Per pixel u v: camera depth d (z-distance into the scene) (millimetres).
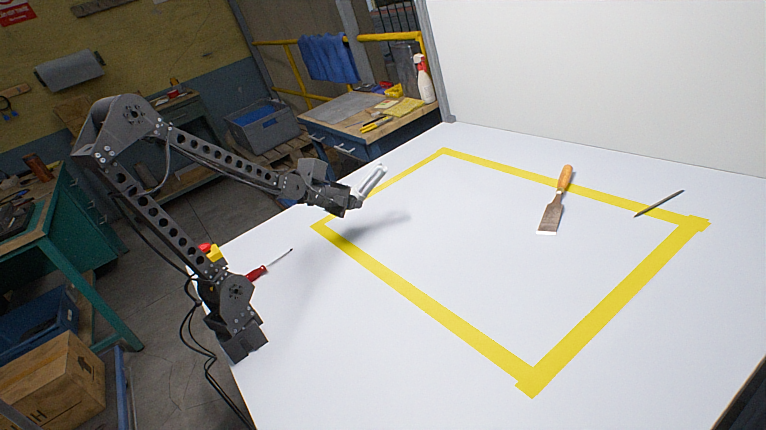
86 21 3454
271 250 1305
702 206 936
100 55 3571
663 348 689
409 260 1070
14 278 2643
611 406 636
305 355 899
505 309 850
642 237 909
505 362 749
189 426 1735
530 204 1124
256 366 912
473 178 1324
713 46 904
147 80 3809
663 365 666
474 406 697
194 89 4038
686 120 1026
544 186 1176
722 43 888
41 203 2162
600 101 1185
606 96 1162
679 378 642
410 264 1055
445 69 1649
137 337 2243
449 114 1766
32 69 3364
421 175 1441
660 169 1091
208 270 870
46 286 2665
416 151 1619
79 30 3447
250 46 4119
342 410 761
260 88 4369
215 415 1745
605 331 745
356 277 1073
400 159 1599
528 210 1104
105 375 1879
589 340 738
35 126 3482
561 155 1290
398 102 2061
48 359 1677
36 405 1558
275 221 1462
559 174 1205
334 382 818
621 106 1142
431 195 1310
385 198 1377
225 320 884
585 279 856
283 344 945
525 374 719
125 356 2241
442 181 1364
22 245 1806
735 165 990
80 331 2242
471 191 1263
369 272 1075
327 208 1151
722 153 999
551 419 645
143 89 3814
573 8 1108
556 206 1066
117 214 4008
